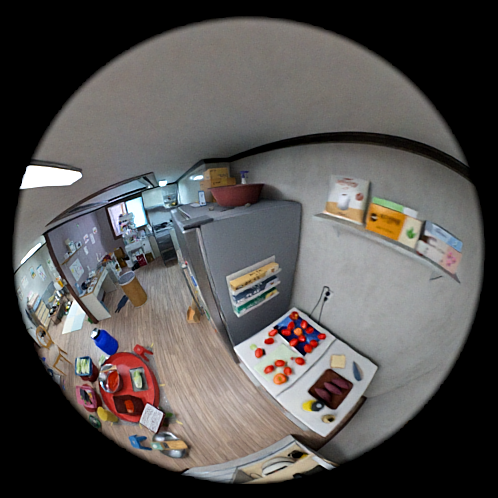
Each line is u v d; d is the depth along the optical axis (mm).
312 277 1008
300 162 754
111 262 2895
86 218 1919
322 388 450
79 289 1180
